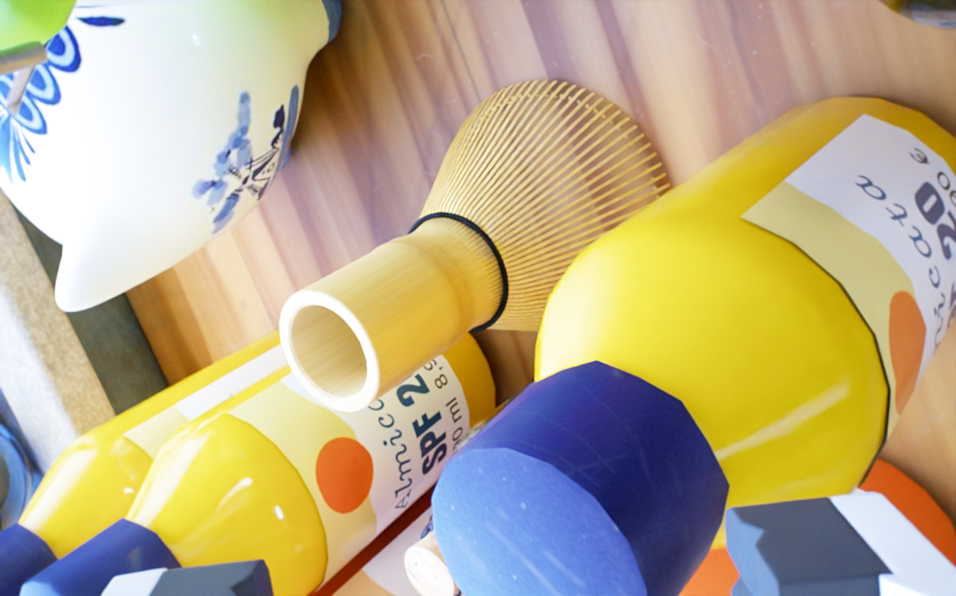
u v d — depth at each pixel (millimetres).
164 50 261
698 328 150
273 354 363
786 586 84
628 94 270
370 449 286
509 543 136
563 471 126
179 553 255
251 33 274
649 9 257
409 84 314
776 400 148
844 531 91
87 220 286
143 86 263
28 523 305
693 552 137
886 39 227
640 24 260
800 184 178
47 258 444
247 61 274
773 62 244
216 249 409
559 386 144
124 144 270
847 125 209
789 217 167
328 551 274
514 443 130
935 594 80
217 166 283
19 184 291
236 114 276
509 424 137
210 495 260
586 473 126
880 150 199
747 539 94
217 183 288
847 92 236
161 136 270
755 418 147
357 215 351
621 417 136
